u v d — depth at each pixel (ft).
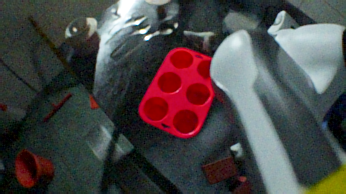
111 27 2.063
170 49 1.911
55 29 3.638
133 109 1.633
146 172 3.925
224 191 1.338
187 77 1.627
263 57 0.458
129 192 3.695
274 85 0.377
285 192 0.243
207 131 1.557
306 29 0.627
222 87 0.564
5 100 3.300
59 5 3.278
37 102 4.490
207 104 1.520
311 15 1.552
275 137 0.319
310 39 0.582
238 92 0.486
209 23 2.083
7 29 2.425
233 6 2.241
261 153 0.335
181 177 1.392
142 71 1.798
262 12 2.011
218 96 0.610
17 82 3.444
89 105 4.587
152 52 1.894
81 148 4.091
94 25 1.745
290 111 0.311
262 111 0.380
